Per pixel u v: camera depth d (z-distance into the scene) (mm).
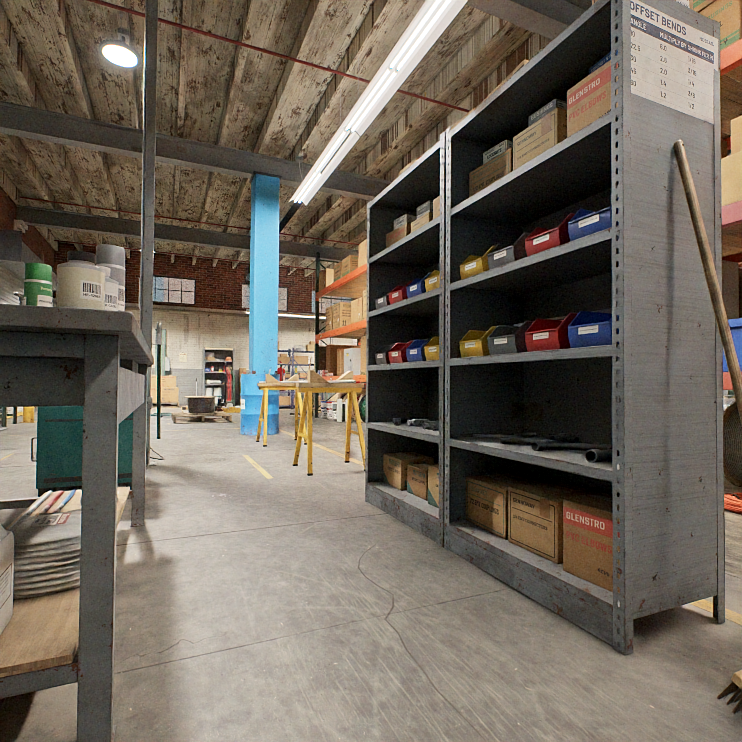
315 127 6870
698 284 1454
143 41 5508
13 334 905
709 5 2908
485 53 5666
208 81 6229
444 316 2162
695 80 1463
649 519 1344
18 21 5216
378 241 3036
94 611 951
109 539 964
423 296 2338
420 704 1087
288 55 5725
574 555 1531
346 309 9113
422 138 7631
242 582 1746
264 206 7593
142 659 1256
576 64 1685
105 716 956
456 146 2181
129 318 915
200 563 1927
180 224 11854
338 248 12924
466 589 1700
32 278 1330
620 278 1319
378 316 3023
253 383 6721
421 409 3146
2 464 4127
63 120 6641
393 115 6985
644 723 1031
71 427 2891
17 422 8560
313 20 4849
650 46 1378
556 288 2131
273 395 6833
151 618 1474
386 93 4939
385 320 3047
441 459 2157
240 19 5165
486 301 2237
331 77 6130
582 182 1832
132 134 6998
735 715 1058
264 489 3284
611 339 1388
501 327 1937
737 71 2925
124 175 9074
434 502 2385
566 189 1899
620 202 1323
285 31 5336
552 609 1535
